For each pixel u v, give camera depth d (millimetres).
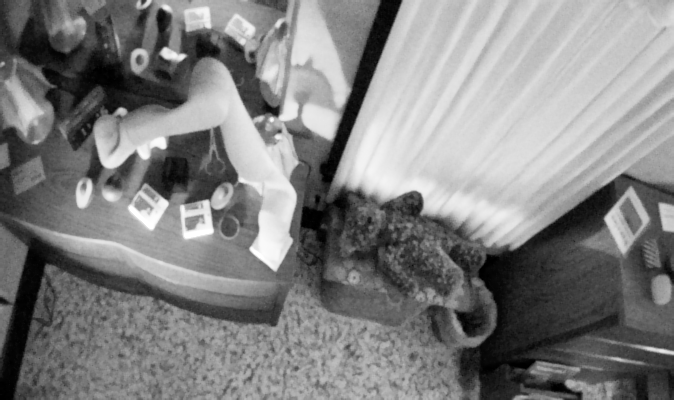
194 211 1549
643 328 1404
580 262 1714
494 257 2467
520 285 2148
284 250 1581
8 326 1857
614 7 921
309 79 1496
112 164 1045
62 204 1480
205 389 2156
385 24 1212
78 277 2105
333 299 2211
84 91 1617
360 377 2327
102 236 1480
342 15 1242
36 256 2042
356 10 1219
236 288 1660
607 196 1606
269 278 1560
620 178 1572
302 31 1317
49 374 2010
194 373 2171
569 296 1749
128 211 1525
